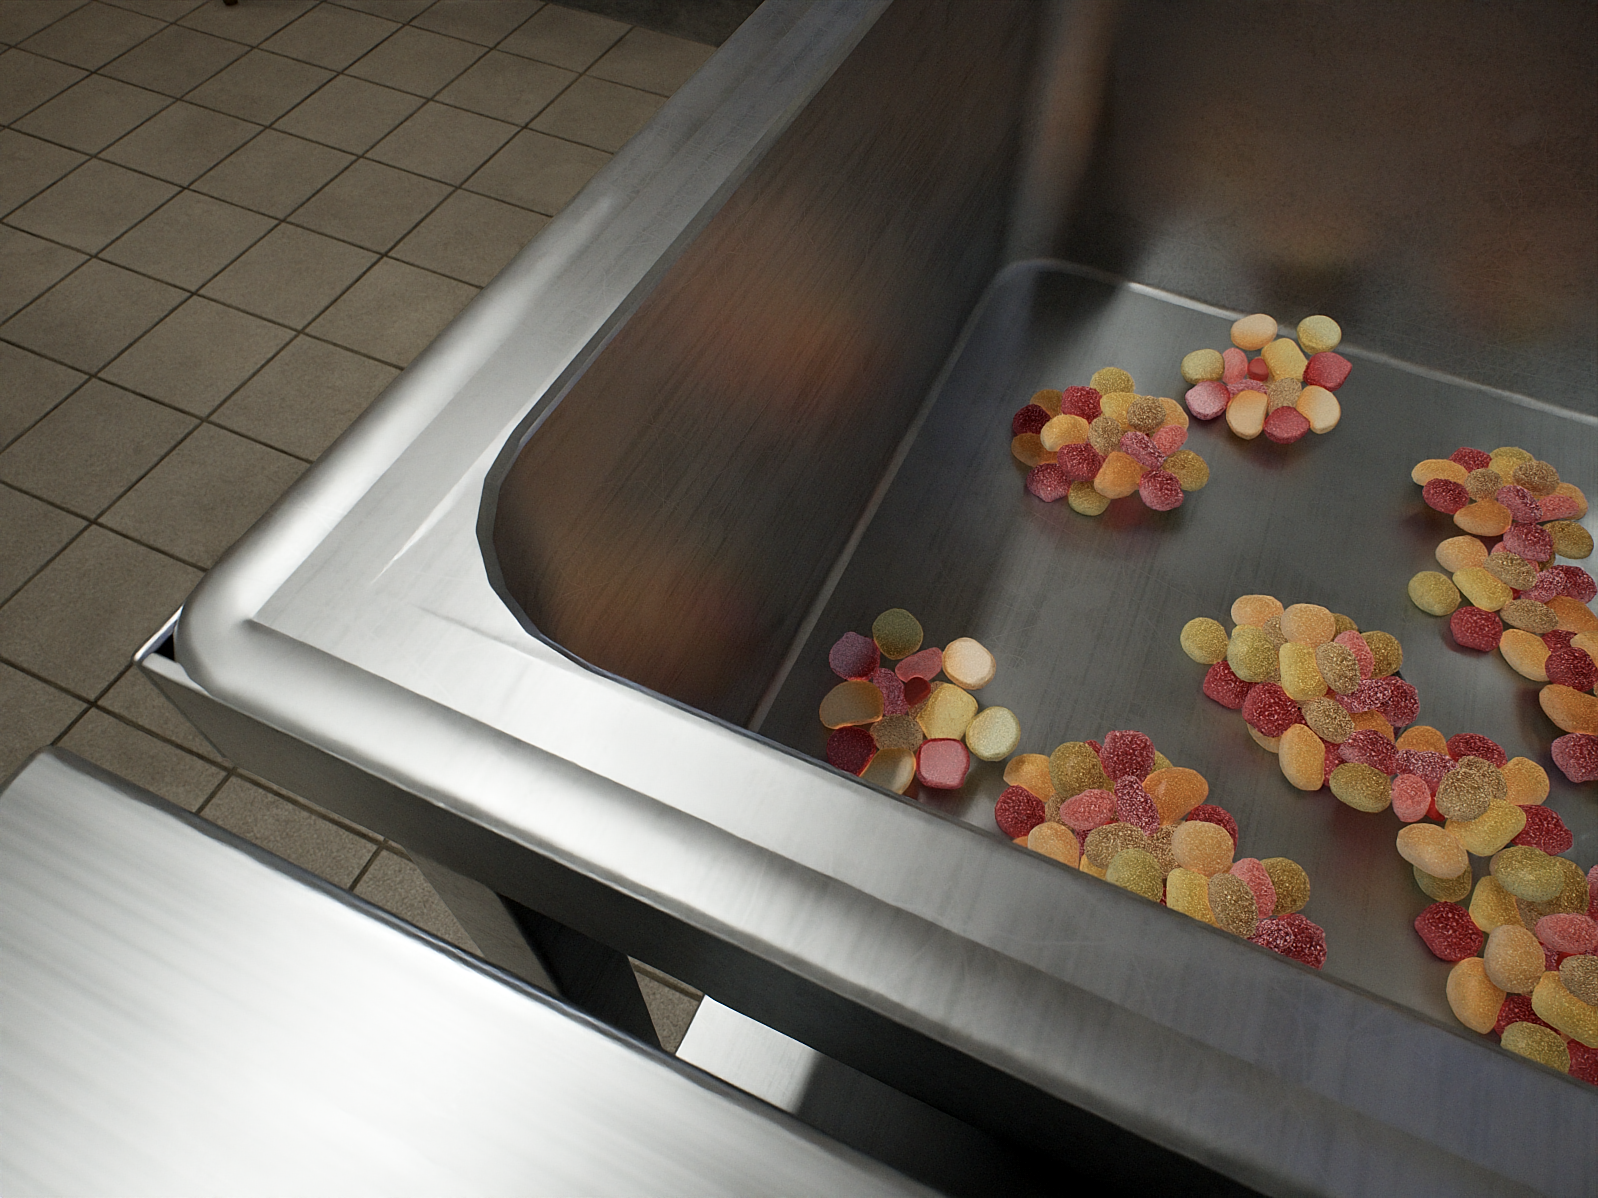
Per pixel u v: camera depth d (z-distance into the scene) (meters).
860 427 0.538
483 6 2.148
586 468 0.287
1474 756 0.484
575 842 0.193
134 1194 0.160
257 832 1.134
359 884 1.104
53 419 1.470
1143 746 0.475
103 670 1.243
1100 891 0.191
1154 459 0.588
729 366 0.355
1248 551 0.597
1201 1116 0.169
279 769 0.234
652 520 0.338
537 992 0.179
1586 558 0.600
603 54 2.057
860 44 0.367
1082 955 0.184
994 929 0.187
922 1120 0.806
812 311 0.413
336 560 0.229
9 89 1.936
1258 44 0.590
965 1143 0.798
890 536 0.598
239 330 1.582
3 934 0.182
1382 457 0.641
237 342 1.567
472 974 0.180
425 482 0.243
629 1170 0.163
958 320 0.674
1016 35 0.567
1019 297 0.719
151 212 1.741
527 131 1.897
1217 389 0.650
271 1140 0.165
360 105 1.933
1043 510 0.611
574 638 0.311
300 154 1.841
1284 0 0.570
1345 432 0.653
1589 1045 0.429
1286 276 0.679
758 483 0.421
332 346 1.567
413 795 0.201
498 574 0.232
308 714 0.206
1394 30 0.559
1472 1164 0.167
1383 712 0.522
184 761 1.179
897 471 0.626
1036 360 0.683
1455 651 0.562
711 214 0.307
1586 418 0.663
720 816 0.198
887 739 0.510
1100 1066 0.173
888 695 0.516
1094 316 0.709
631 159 0.314
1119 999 0.180
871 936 0.184
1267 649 0.513
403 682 0.212
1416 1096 0.173
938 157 0.506
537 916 0.327
